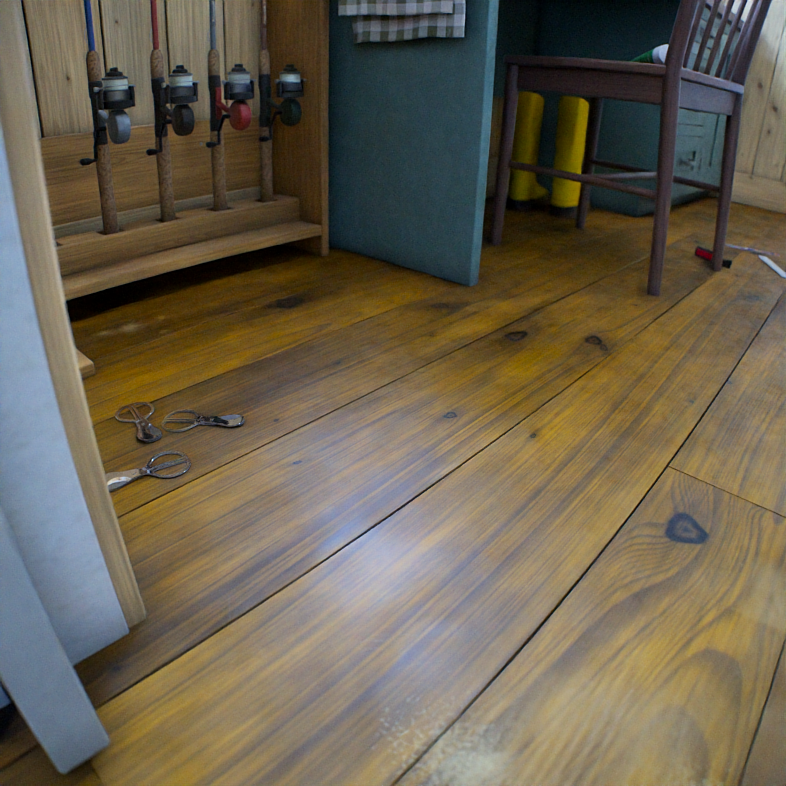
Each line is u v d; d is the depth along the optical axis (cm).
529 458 64.5
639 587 47.5
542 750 34.7
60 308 30.8
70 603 36.9
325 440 66.5
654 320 104.1
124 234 101.2
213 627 43.1
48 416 31.8
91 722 30.9
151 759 33.0
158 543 50.8
